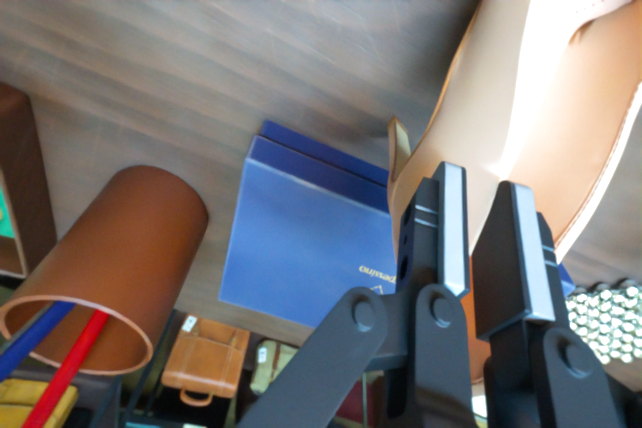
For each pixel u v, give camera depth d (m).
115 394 1.372
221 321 0.367
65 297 0.179
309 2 0.180
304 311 0.267
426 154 0.134
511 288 0.090
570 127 0.151
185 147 0.238
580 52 0.166
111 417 1.498
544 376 0.076
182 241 0.235
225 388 1.503
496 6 0.133
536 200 0.142
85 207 0.278
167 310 0.219
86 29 0.199
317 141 0.225
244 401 1.851
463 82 0.135
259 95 0.211
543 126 0.155
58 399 0.209
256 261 0.235
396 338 0.078
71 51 0.207
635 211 0.246
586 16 0.165
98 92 0.220
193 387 1.496
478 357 0.120
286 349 1.698
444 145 0.128
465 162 0.118
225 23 0.189
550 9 0.157
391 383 0.088
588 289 0.295
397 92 0.204
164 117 0.225
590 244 0.266
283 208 0.204
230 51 0.197
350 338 0.071
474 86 0.128
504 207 0.101
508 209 0.099
